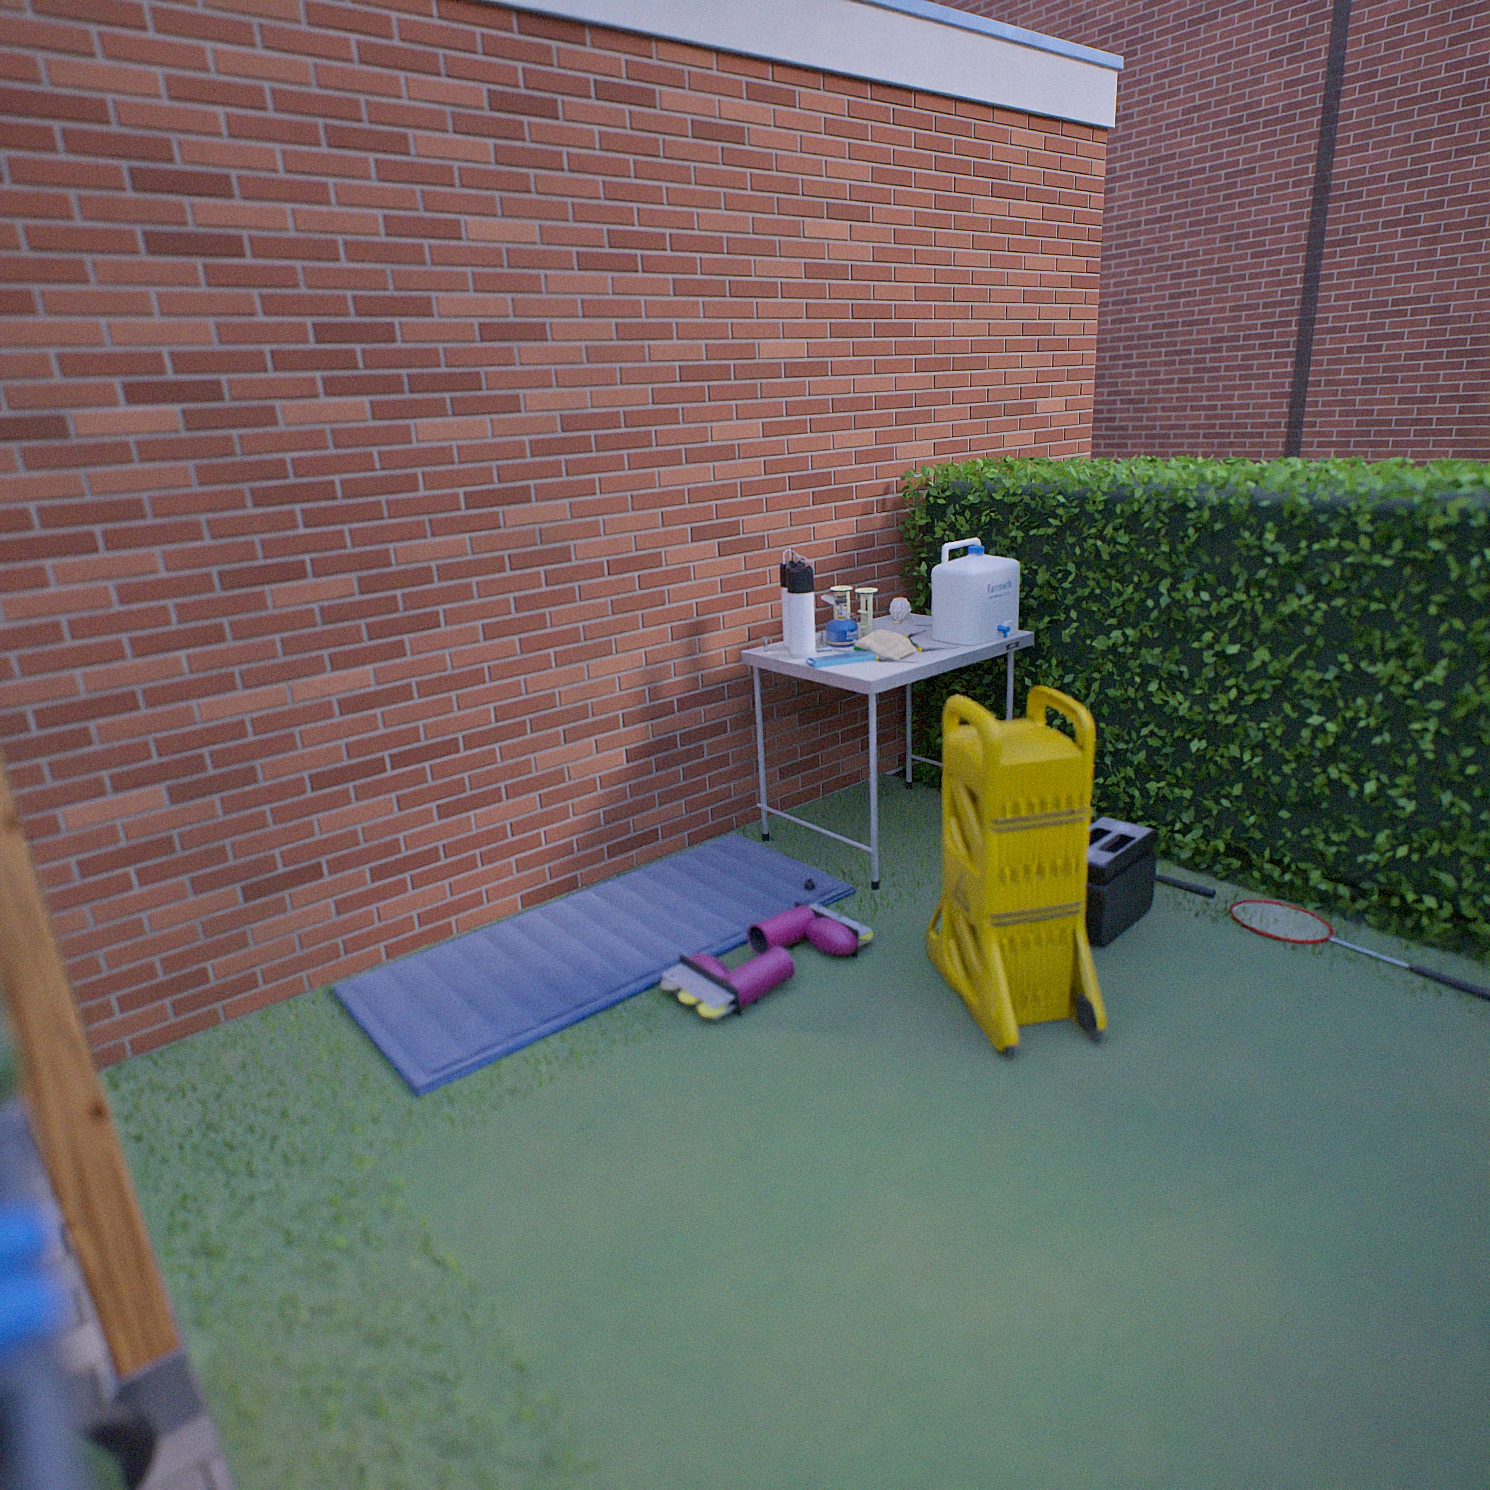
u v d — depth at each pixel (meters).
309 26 2.340
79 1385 0.604
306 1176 2.131
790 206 3.296
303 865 2.746
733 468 3.375
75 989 2.452
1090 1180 1.996
